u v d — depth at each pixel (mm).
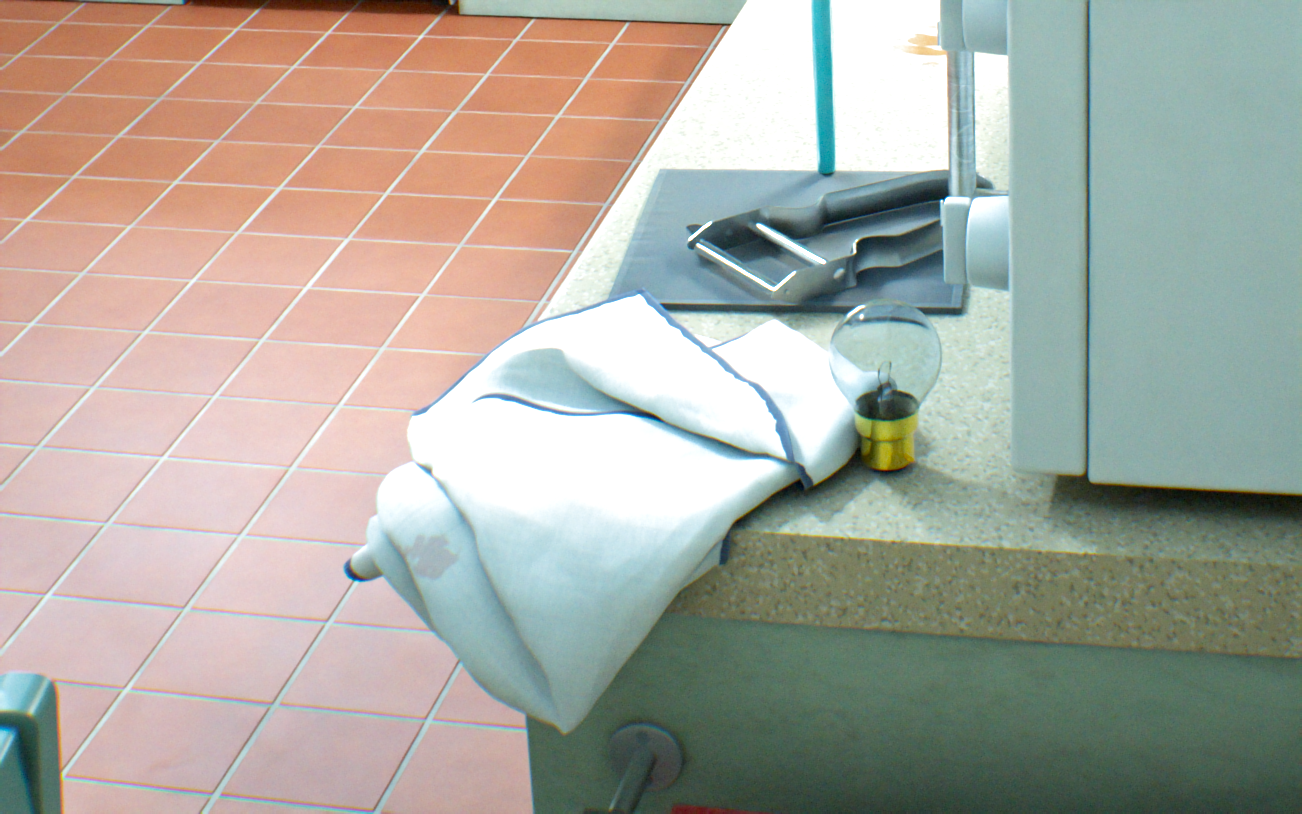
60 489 3117
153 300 3580
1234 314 1111
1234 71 1079
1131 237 1109
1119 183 1103
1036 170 1109
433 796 2554
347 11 4605
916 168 1496
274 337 3471
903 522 1148
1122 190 1103
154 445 3211
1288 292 1103
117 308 3561
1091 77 1092
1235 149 1089
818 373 1255
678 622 1171
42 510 3073
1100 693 1143
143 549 2989
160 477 3139
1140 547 1123
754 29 1706
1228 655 1127
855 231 1414
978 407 1240
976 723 1159
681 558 1133
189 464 3167
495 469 1185
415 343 3444
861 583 1144
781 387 1231
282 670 2760
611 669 1134
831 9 1459
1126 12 1080
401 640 2808
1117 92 1091
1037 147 1106
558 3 4521
